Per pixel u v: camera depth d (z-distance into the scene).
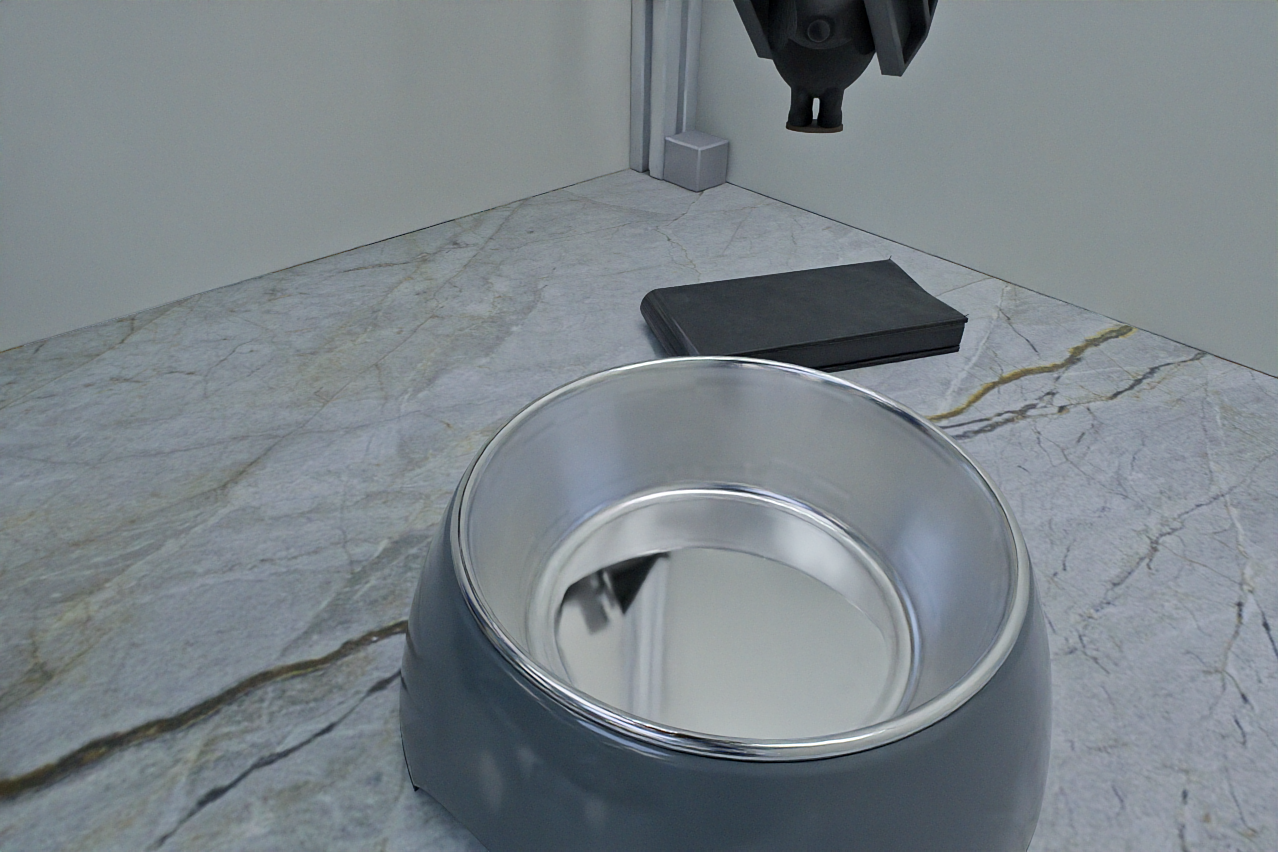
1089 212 0.479
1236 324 0.447
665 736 0.180
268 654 0.283
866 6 0.159
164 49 0.430
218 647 0.285
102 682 0.273
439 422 0.396
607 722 0.184
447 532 0.237
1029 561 0.232
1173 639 0.296
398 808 0.240
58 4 0.392
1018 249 0.519
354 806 0.240
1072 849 0.233
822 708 0.245
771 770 0.178
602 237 0.581
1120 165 0.457
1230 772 0.254
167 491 0.352
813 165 0.608
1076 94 0.459
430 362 0.440
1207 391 0.431
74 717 0.262
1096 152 0.464
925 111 0.528
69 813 0.237
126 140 0.437
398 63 0.520
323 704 0.268
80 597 0.303
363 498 0.350
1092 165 0.468
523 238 0.577
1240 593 0.315
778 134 0.620
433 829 0.235
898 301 0.461
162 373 0.427
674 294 0.463
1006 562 0.230
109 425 0.389
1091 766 0.255
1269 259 0.424
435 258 0.547
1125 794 0.247
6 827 0.233
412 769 0.241
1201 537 0.340
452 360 0.442
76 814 0.236
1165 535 0.340
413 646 0.241
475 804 0.209
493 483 0.263
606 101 0.651
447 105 0.557
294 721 0.262
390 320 0.477
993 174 0.512
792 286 0.474
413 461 0.371
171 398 0.408
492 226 0.593
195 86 0.448
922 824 0.189
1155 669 0.285
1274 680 0.282
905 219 0.570
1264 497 0.362
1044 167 0.488
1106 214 0.473
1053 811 0.243
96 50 0.410
